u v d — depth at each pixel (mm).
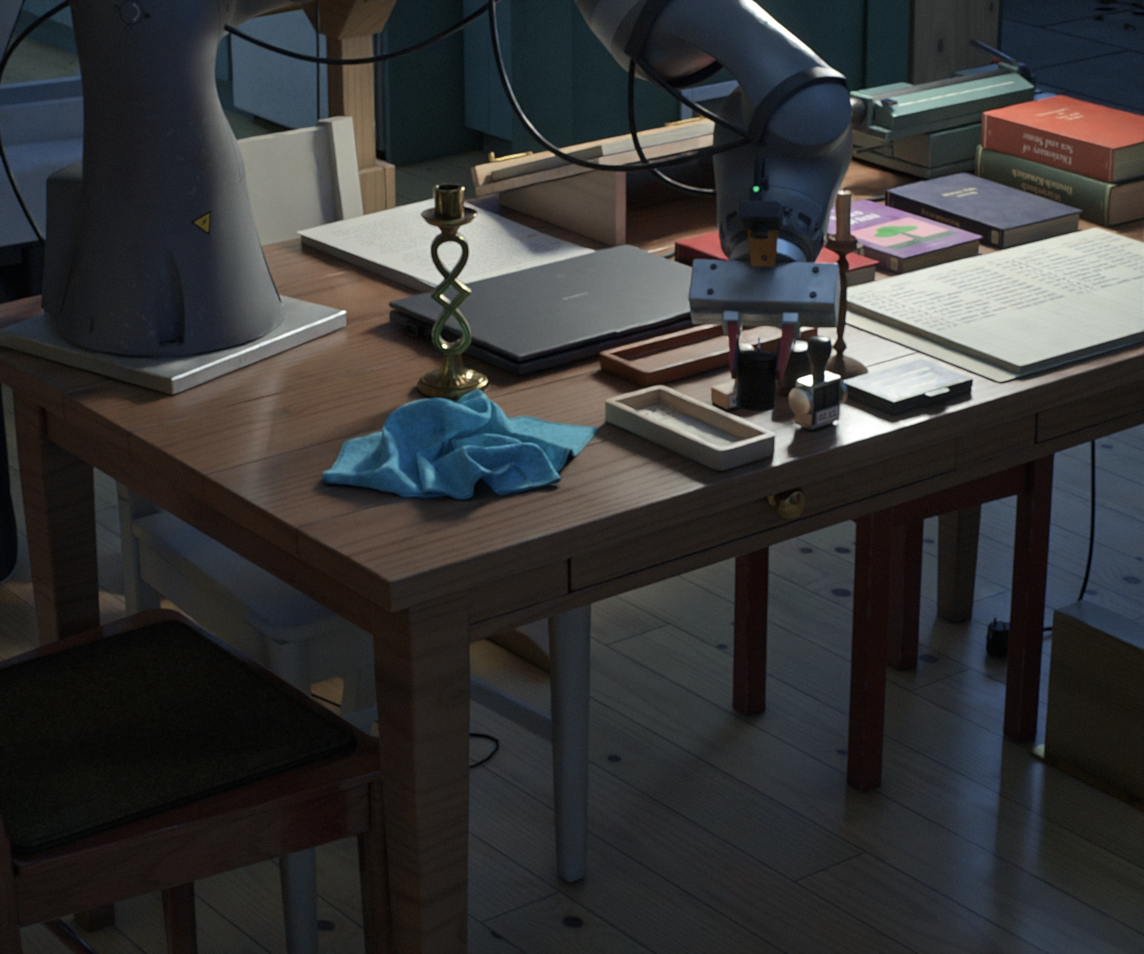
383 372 2905
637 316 2991
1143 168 3394
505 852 3497
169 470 2699
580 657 3315
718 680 3945
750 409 2551
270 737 2780
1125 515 4487
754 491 2652
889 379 2832
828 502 2814
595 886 3418
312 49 6423
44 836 2597
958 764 3704
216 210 2902
